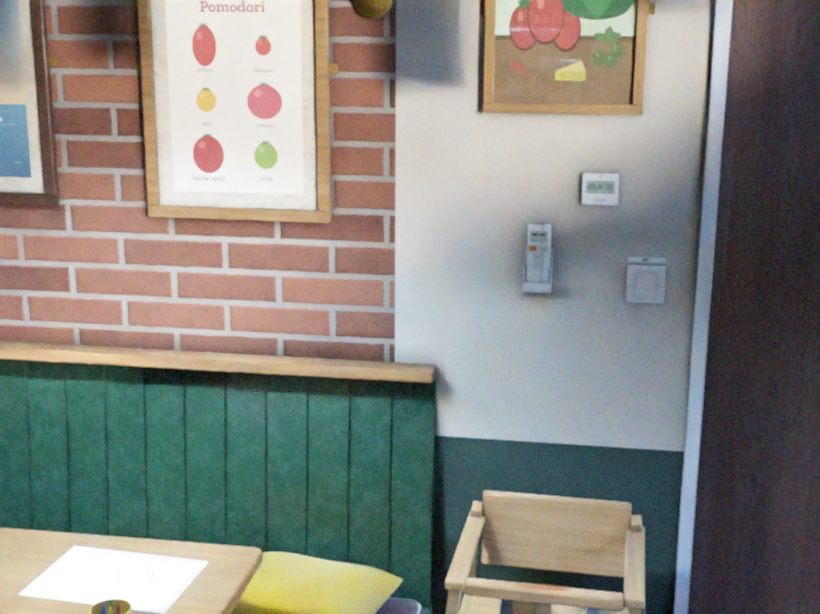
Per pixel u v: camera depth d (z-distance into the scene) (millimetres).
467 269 2596
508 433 2677
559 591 2236
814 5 2440
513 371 2638
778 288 2598
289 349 2716
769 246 2578
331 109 2558
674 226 2496
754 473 2713
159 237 2701
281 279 2676
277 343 2717
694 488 2620
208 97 2586
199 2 2537
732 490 2733
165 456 2813
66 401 2838
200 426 2785
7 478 2895
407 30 2488
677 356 2565
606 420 2629
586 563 2549
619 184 2493
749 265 2596
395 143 2553
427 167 2554
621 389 2605
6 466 2890
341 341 2689
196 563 2276
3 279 2795
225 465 2794
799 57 2470
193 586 2184
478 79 2488
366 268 2635
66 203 2719
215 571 2244
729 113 2522
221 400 2766
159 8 2555
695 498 2721
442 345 2651
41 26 2599
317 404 2727
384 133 2551
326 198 2588
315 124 2561
